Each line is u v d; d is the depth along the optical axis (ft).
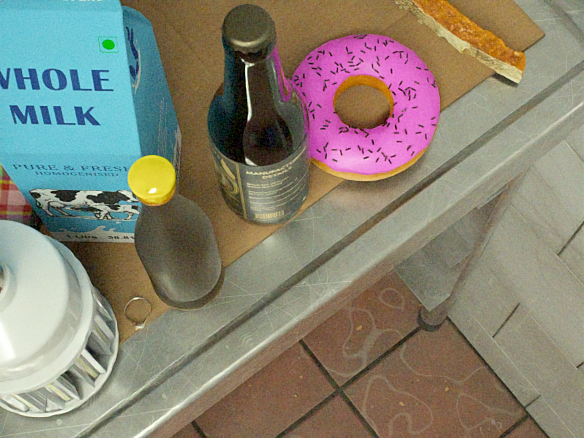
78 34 1.671
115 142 1.842
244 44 1.674
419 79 2.374
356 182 2.428
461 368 5.269
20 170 1.947
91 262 2.350
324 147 2.321
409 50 2.413
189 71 2.500
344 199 2.414
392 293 5.389
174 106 2.471
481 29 2.487
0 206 2.359
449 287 4.439
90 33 1.670
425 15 2.508
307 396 5.221
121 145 1.847
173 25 2.539
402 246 2.365
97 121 1.803
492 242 4.143
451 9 2.504
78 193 2.058
